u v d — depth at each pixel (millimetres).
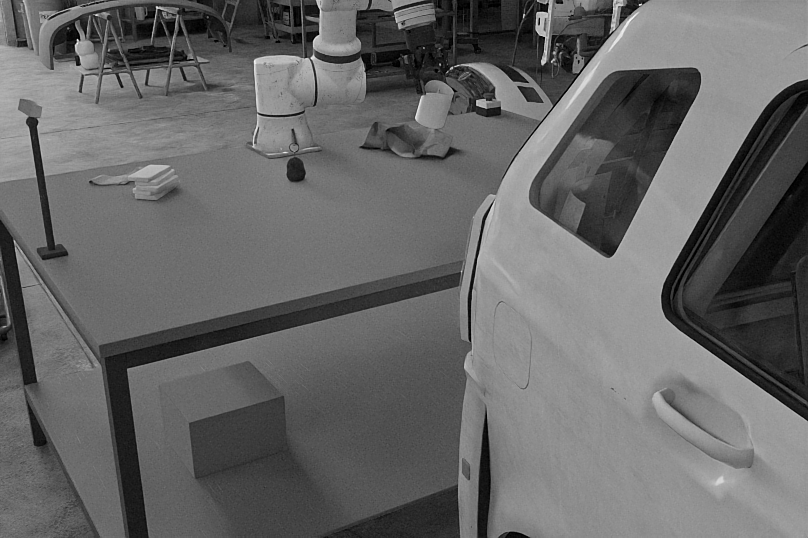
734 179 1258
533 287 1602
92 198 2796
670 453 1275
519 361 1651
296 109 3191
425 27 2407
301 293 2128
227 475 2648
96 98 8312
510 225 1688
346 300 2179
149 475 2653
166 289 2159
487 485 2118
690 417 1278
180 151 6805
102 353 1909
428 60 2446
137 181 2772
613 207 1982
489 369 1769
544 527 1632
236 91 8756
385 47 10987
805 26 1212
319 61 3169
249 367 2861
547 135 1638
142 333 1948
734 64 1290
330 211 2657
